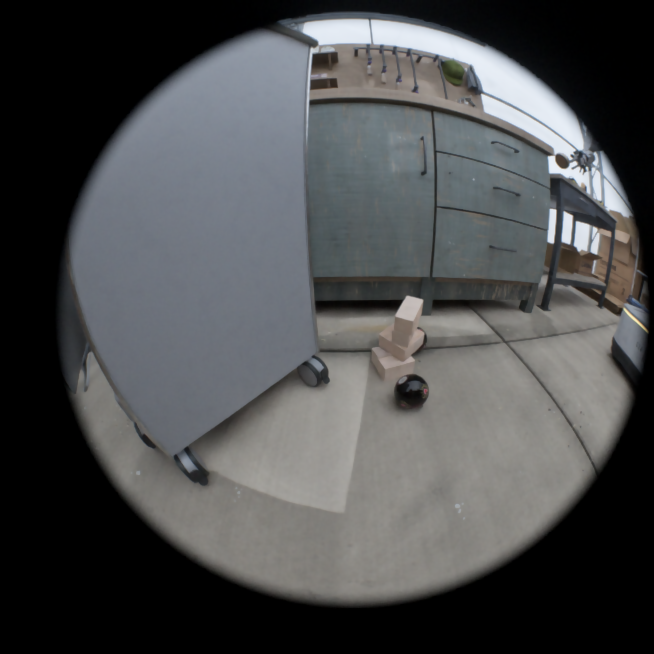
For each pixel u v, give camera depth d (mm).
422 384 433
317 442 384
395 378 559
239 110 194
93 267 105
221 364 304
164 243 190
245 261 307
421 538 186
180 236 207
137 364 177
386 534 203
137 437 274
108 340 136
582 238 1526
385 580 117
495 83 871
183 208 197
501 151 552
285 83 223
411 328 488
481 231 709
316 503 260
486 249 739
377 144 585
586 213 686
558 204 670
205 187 213
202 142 178
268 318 374
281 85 220
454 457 328
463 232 715
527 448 292
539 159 530
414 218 700
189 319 245
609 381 334
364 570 139
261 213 306
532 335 697
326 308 965
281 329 408
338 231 721
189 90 109
